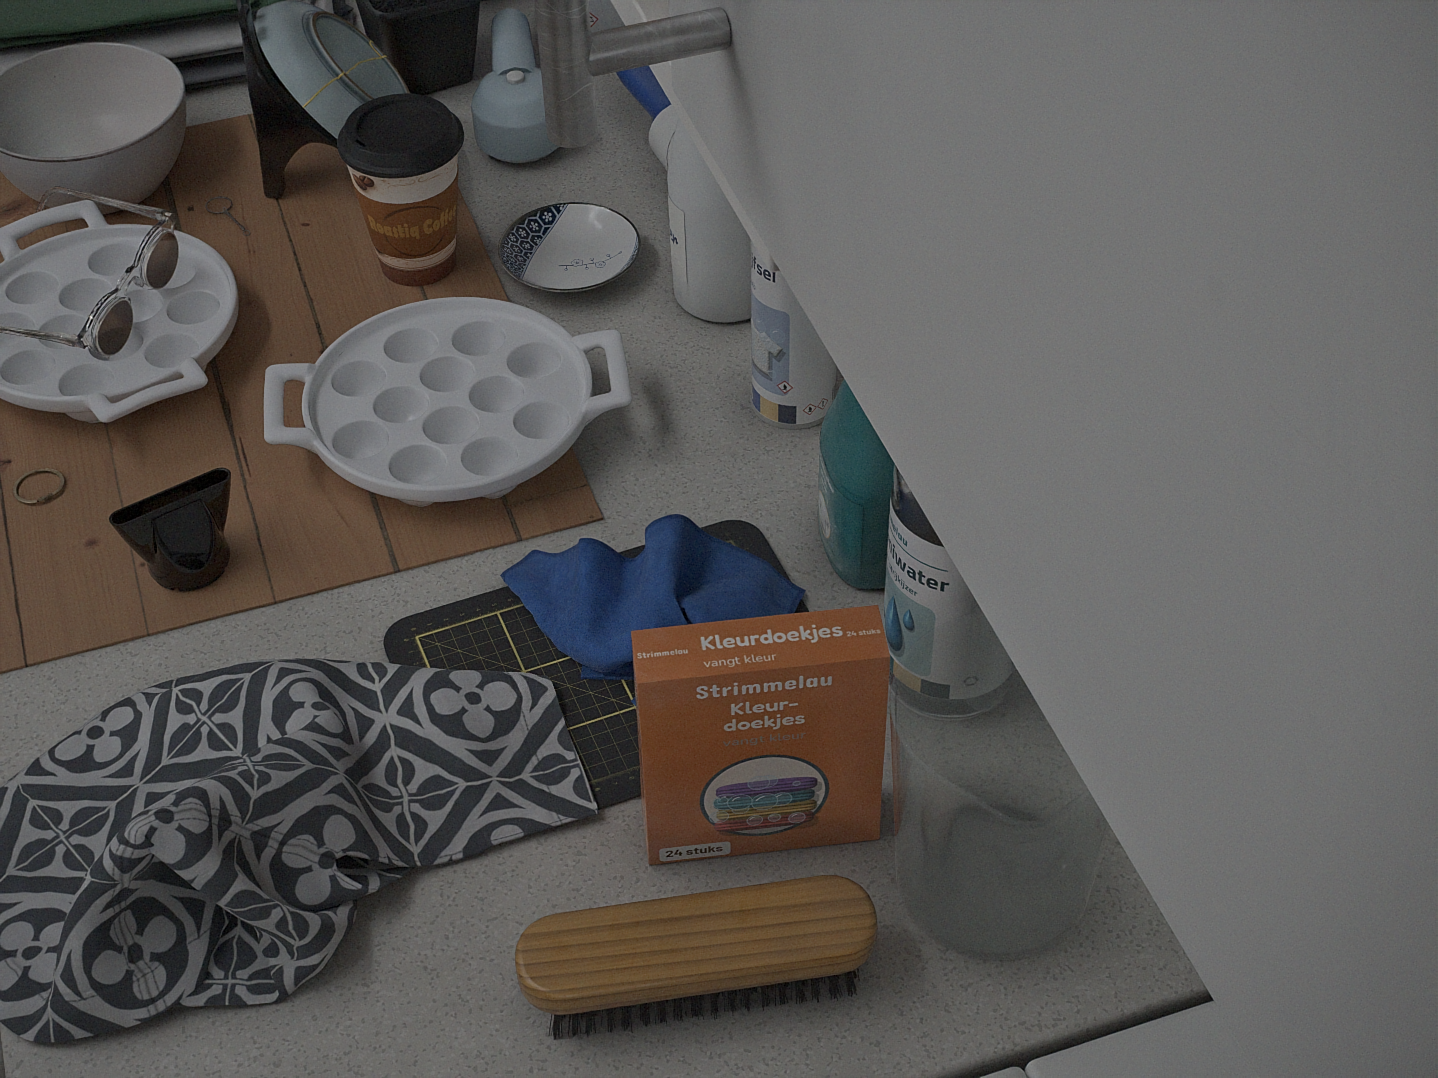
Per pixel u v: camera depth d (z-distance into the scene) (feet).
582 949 3.290
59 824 3.648
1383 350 0.796
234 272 4.750
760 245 2.093
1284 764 0.963
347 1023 3.367
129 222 4.893
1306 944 0.988
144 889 3.377
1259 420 0.904
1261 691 0.967
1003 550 1.252
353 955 3.458
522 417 4.279
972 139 1.137
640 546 4.103
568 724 3.787
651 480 4.248
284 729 3.651
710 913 3.332
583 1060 3.310
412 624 3.969
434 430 4.282
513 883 3.553
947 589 3.520
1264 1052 1.067
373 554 4.105
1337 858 0.936
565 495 4.211
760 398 4.335
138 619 3.995
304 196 4.951
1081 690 1.186
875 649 3.263
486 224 4.871
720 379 4.464
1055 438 1.130
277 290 4.700
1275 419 0.890
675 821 3.492
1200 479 0.973
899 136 1.246
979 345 1.205
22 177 4.750
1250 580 0.950
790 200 1.494
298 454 4.314
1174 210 0.931
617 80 5.287
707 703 3.280
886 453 3.795
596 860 3.583
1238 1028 1.091
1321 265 0.823
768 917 3.325
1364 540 0.844
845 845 3.595
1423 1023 0.898
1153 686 1.086
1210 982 1.112
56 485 4.264
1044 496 1.166
